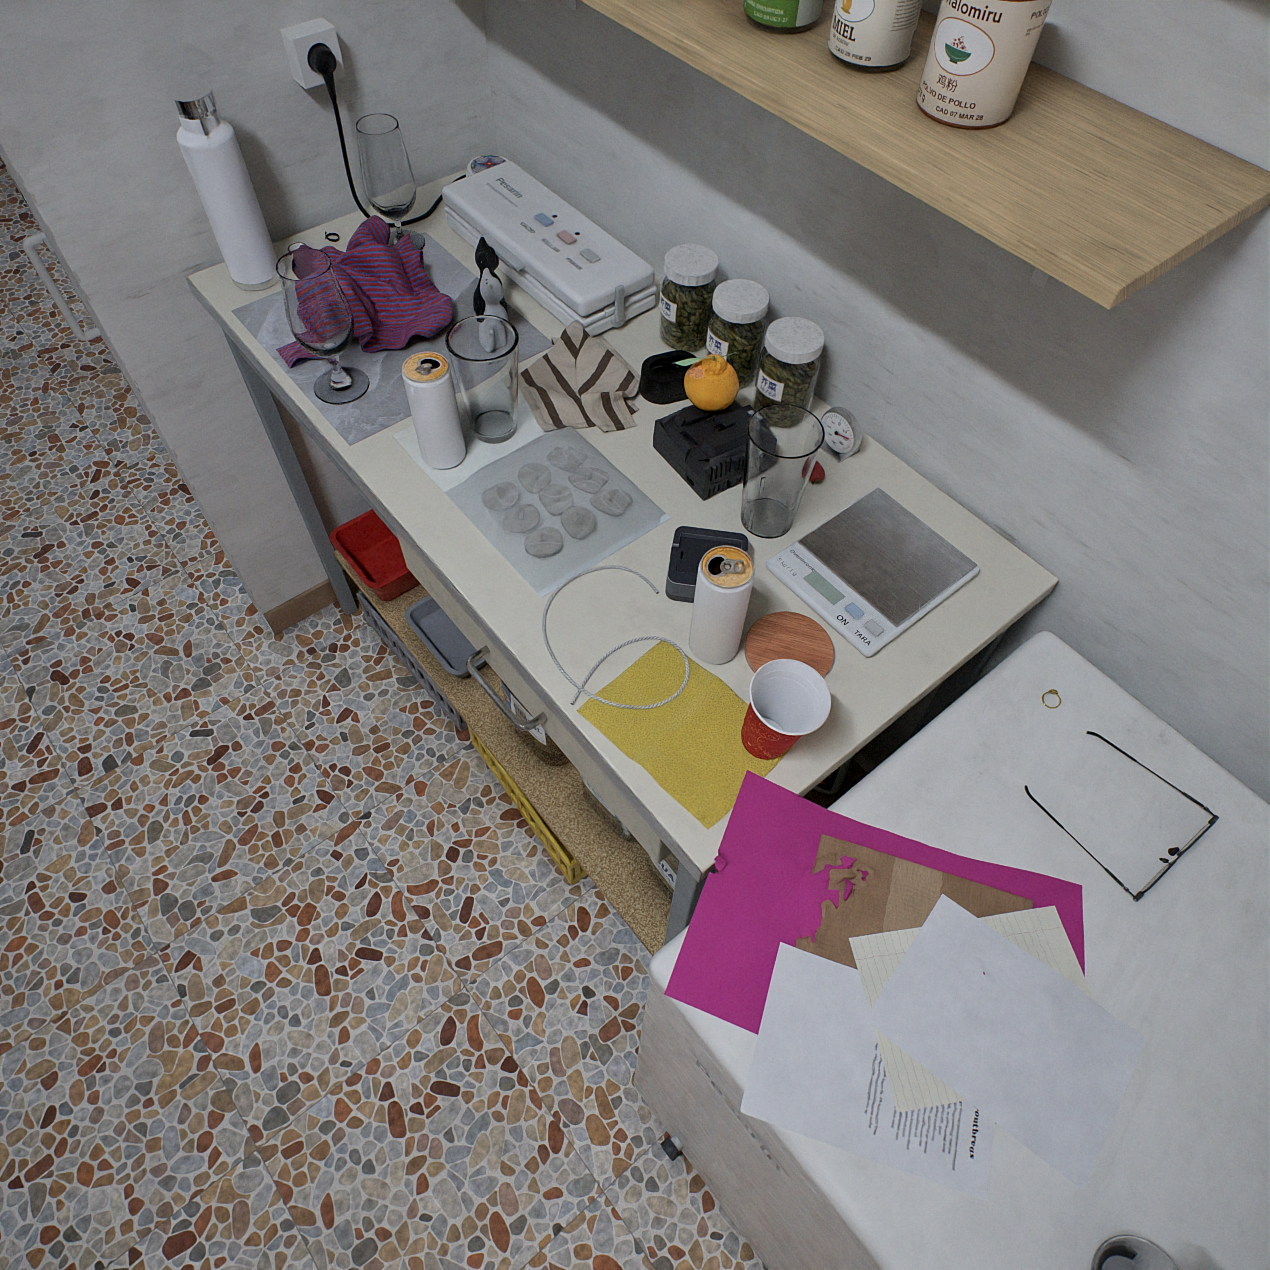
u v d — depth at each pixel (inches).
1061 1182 29.41
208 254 55.20
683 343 50.84
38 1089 60.43
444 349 51.06
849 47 30.48
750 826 35.43
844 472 46.41
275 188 55.15
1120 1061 31.46
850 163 40.36
